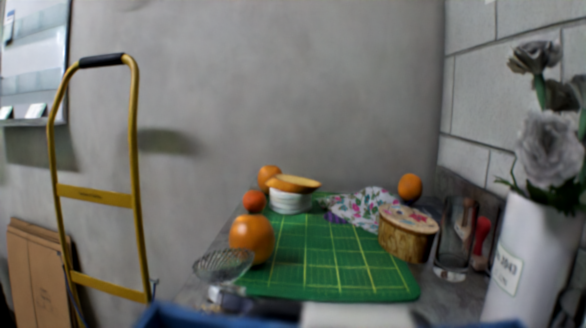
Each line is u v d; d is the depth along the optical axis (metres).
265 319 0.147
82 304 0.970
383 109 0.799
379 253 0.462
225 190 0.855
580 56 0.272
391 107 0.797
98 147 0.853
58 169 0.875
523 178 0.421
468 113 0.633
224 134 0.829
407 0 0.746
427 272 0.406
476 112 0.595
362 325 0.084
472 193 0.583
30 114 0.799
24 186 0.900
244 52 0.790
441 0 0.739
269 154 0.832
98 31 0.790
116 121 0.836
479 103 0.581
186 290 0.339
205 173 0.849
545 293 0.201
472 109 0.613
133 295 0.718
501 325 0.105
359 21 0.763
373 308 0.092
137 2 0.773
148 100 0.821
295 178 0.654
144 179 0.862
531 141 0.188
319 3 0.760
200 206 0.867
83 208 0.893
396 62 0.777
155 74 0.808
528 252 0.216
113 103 0.827
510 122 0.464
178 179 0.856
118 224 0.894
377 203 0.605
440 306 0.325
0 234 0.959
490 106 0.536
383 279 0.388
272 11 0.769
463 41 0.646
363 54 0.778
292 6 0.765
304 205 0.625
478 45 0.574
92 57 0.675
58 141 0.858
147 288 0.706
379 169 0.826
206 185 0.855
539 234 0.207
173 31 0.786
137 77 0.663
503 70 0.482
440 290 0.359
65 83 0.674
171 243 0.892
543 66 0.219
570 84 0.194
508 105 0.470
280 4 0.765
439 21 0.750
